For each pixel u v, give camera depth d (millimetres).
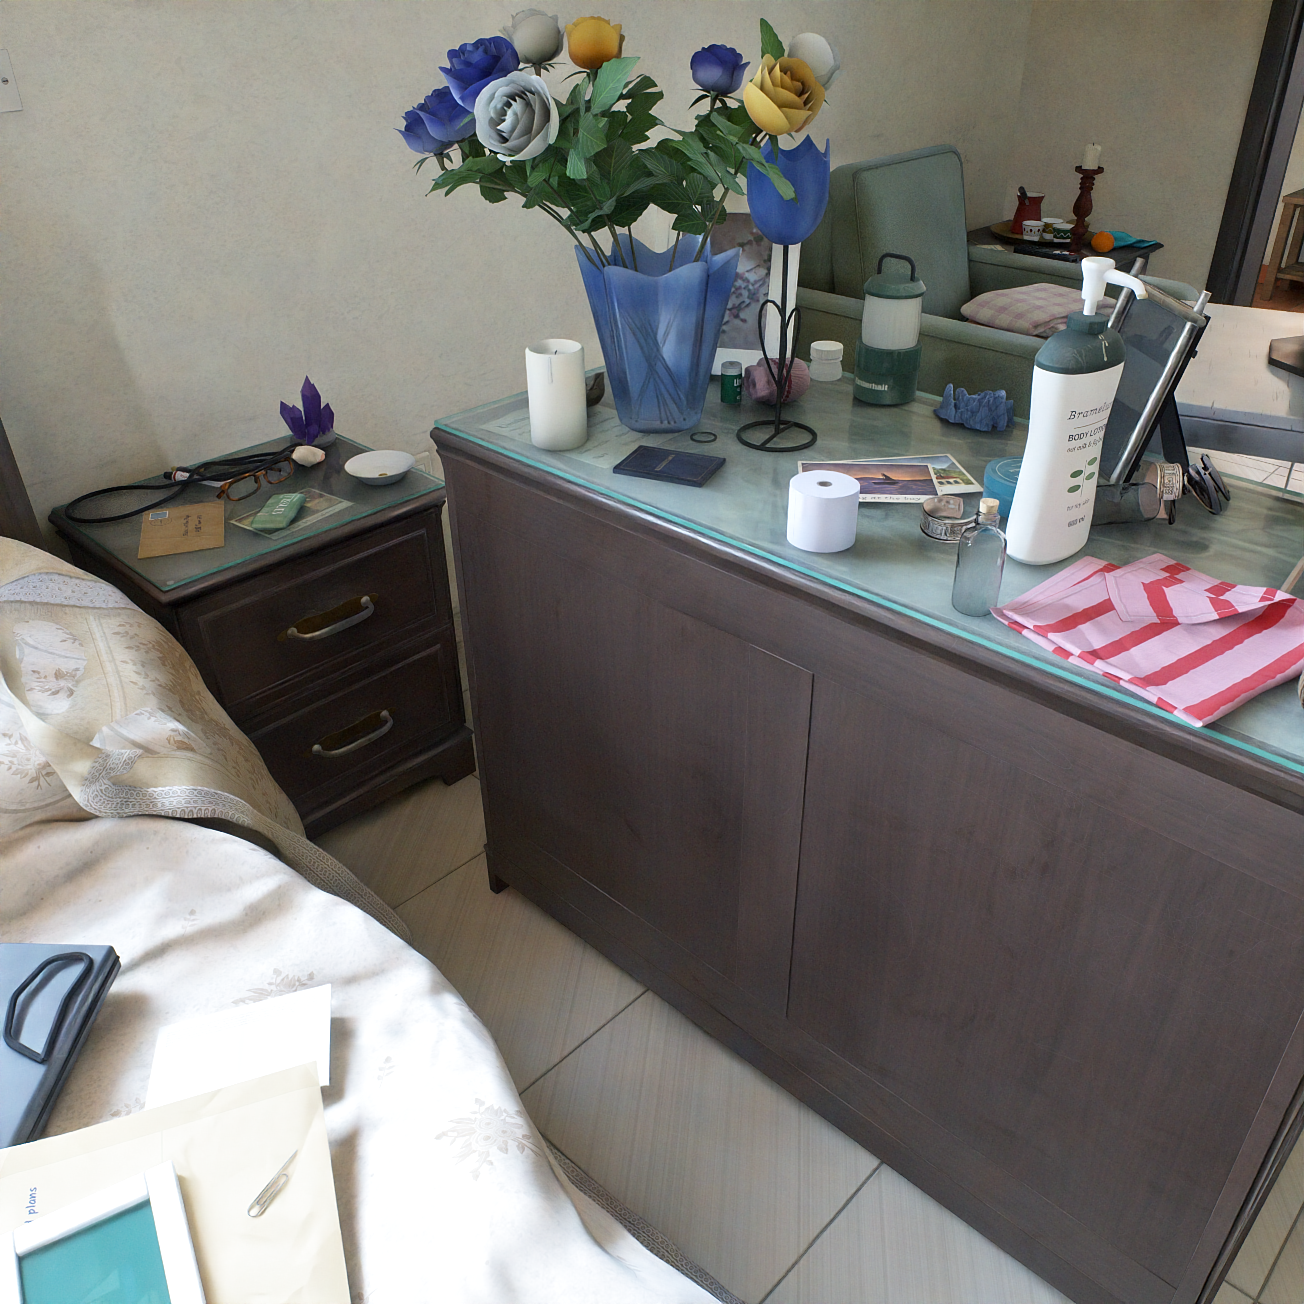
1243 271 3138
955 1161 1242
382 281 1999
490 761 1631
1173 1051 972
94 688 1167
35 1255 747
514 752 1571
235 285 1807
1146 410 1124
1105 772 908
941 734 1015
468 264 2120
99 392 1712
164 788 1110
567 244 2276
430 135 1227
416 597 1811
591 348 2430
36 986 937
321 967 1017
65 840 1077
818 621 1065
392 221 1970
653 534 1181
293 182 1814
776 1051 1406
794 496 1067
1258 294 4821
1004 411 1329
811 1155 1396
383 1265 756
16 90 1482
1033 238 3163
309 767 1777
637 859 1457
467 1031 940
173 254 1718
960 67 3046
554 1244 724
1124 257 3032
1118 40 3072
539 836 1617
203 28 1629
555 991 1621
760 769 1211
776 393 1396
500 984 1633
